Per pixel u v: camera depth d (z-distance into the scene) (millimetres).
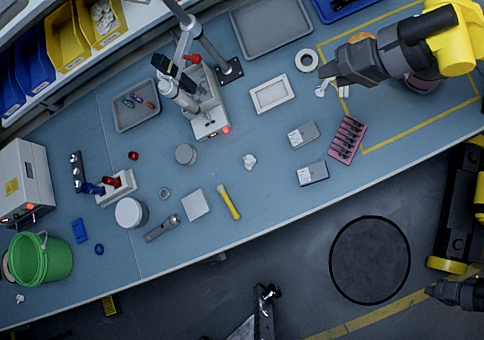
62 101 1525
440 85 1124
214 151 1302
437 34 568
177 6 918
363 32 1214
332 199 1175
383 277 1361
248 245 2024
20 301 1461
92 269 1374
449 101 1109
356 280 1388
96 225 1393
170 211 1316
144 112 1395
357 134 1164
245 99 1298
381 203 1867
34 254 1383
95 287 1360
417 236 1792
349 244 1416
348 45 684
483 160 1573
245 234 1234
